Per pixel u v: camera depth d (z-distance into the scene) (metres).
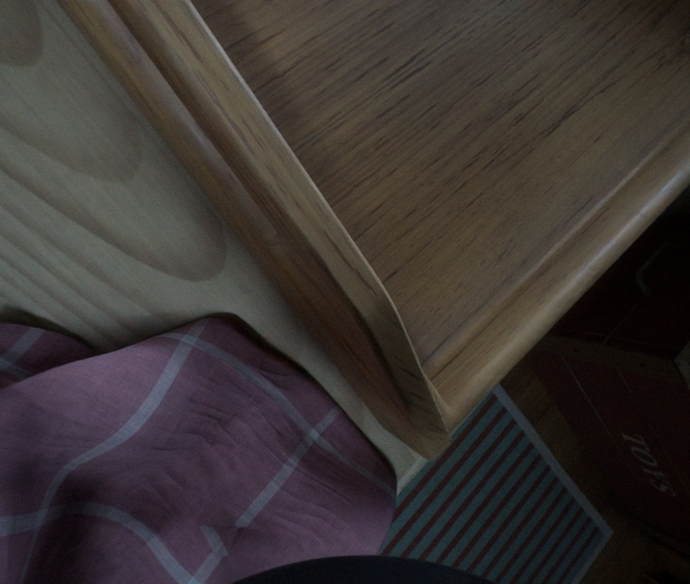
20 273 0.153
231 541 0.163
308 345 0.193
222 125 0.105
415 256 0.200
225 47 0.165
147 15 0.097
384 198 0.193
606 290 1.008
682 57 0.257
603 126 0.237
